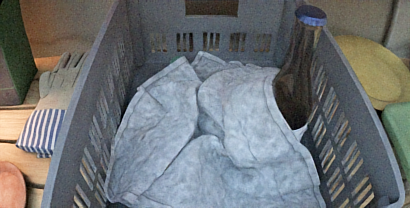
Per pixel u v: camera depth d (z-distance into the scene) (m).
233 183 0.360
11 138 0.423
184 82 0.404
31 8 0.526
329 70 0.349
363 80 0.546
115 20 0.383
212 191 0.334
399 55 0.685
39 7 0.530
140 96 0.412
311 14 0.238
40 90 0.480
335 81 0.334
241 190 0.357
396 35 0.634
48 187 0.193
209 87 0.385
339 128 0.324
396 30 0.622
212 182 0.341
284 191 0.354
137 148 0.367
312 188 0.367
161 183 0.307
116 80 0.401
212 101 0.374
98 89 0.318
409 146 0.336
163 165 0.318
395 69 0.576
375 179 0.239
